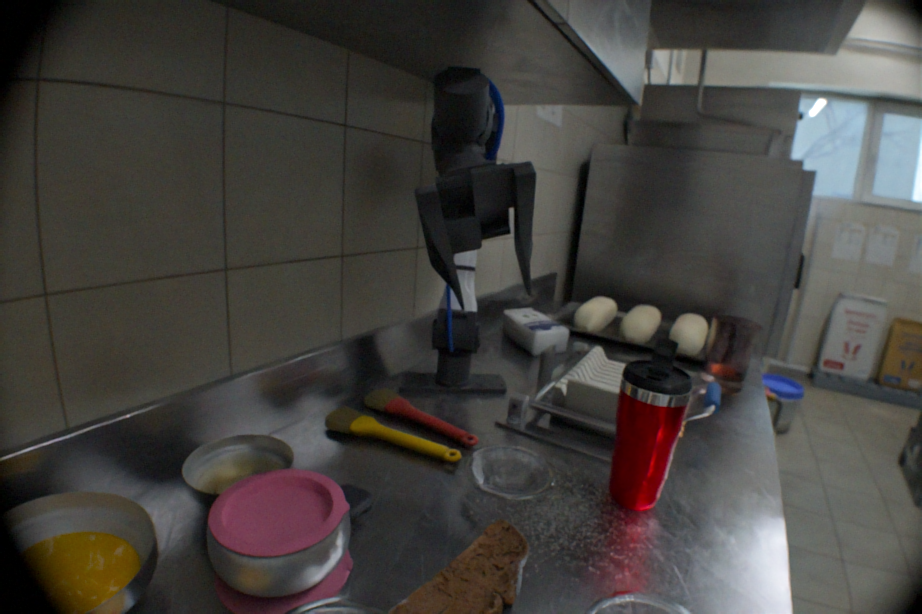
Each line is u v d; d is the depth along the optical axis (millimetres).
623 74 730
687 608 400
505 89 849
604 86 749
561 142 1498
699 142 1539
